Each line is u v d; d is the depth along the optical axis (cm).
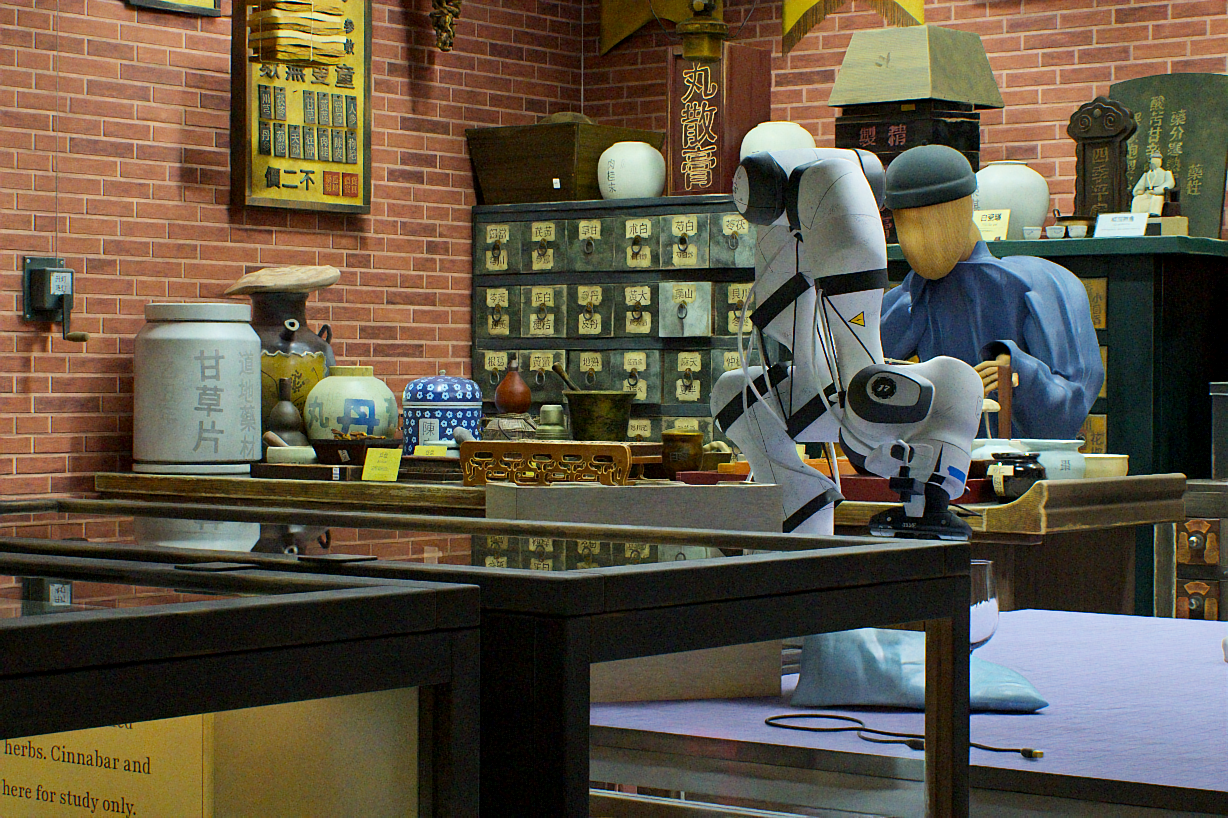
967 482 495.2
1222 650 401.9
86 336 611.6
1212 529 601.4
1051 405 546.3
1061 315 556.7
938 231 555.9
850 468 525.4
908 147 659.8
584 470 539.7
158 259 650.0
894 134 662.2
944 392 350.2
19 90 615.8
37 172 620.2
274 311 652.1
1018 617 456.2
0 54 611.1
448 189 733.0
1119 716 322.1
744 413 384.6
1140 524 504.2
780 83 734.9
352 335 703.4
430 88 726.5
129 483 624.1
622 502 334.2
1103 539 514.5
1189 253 607.8
